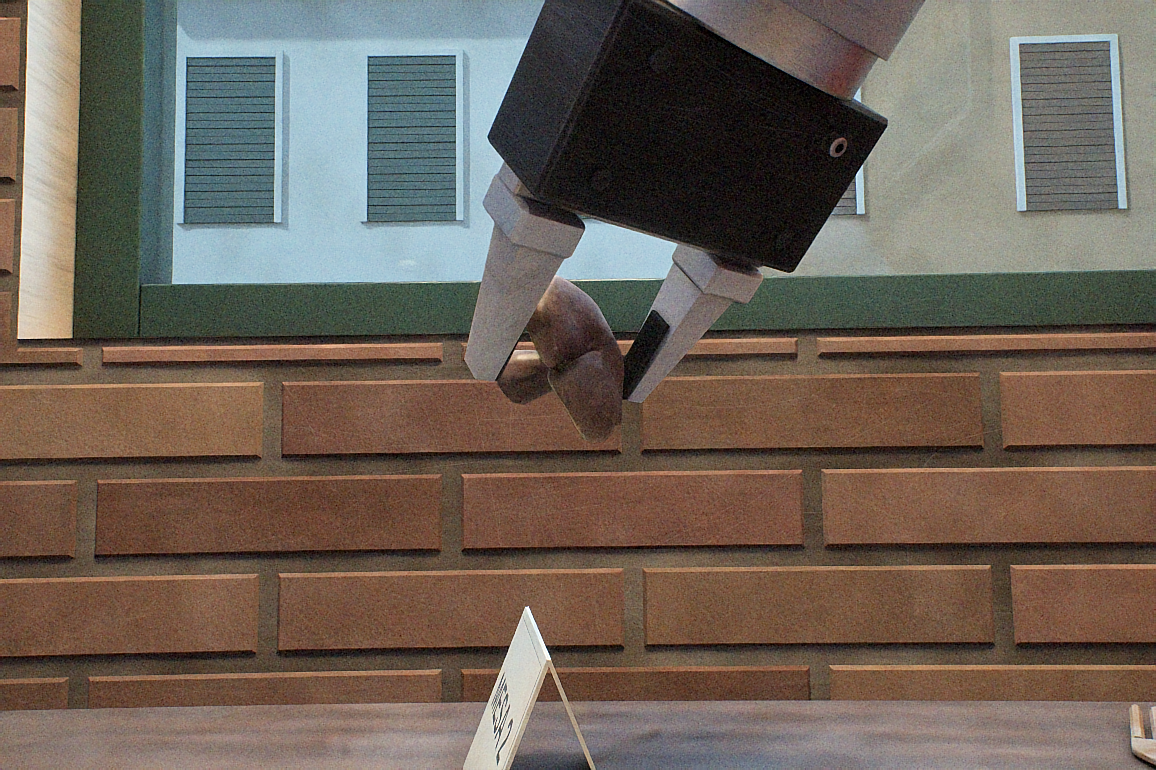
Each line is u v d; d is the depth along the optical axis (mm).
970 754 328
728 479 613
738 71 232
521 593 607
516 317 266
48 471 619
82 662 608
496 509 612
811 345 623
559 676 602
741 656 605
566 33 226
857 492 612
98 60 704
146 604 608
